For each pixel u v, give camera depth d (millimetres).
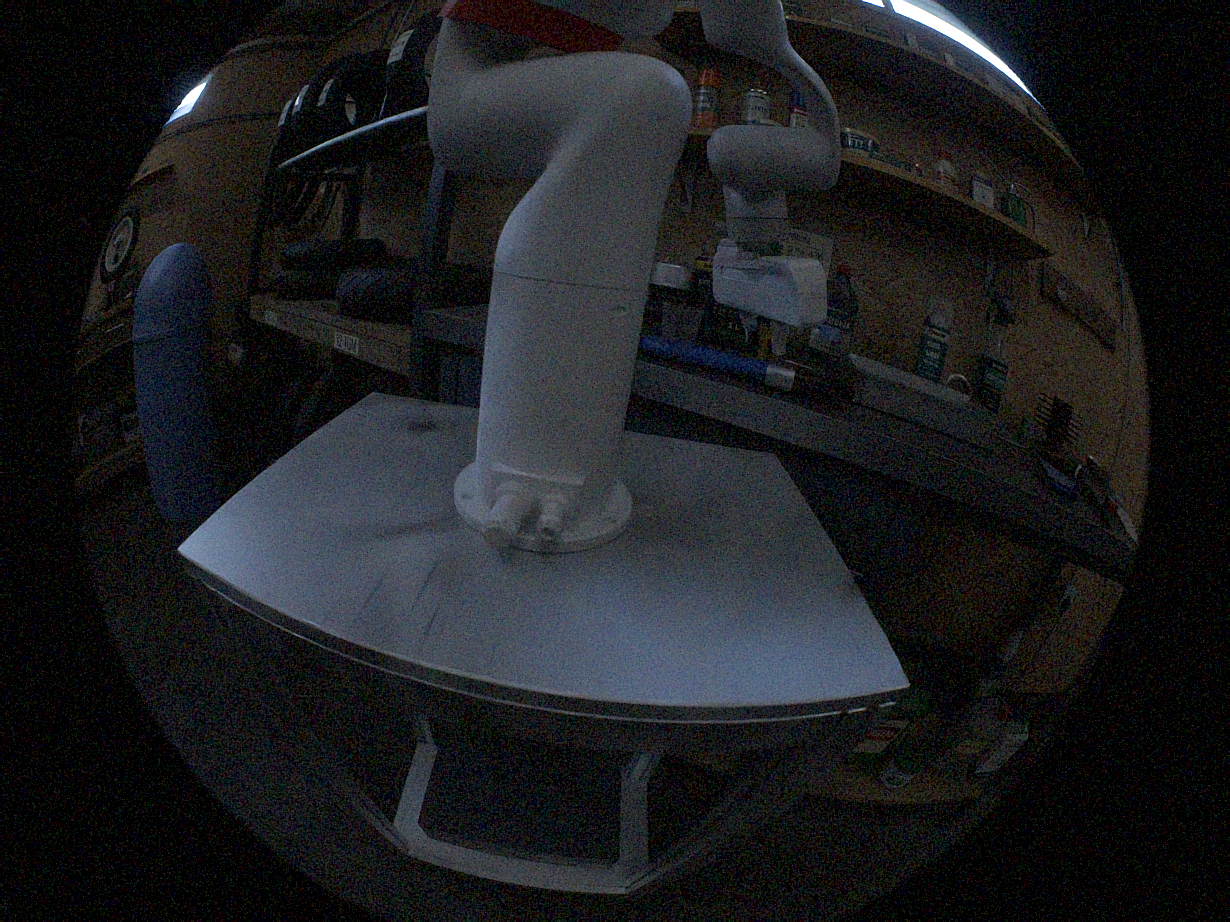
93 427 787
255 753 545
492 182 1261
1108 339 503
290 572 208
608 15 185
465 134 236
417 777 605
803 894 427
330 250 1163
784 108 847
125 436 1072
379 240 1344
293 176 1230
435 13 664
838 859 518
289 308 1109
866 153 689
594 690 189
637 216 239
